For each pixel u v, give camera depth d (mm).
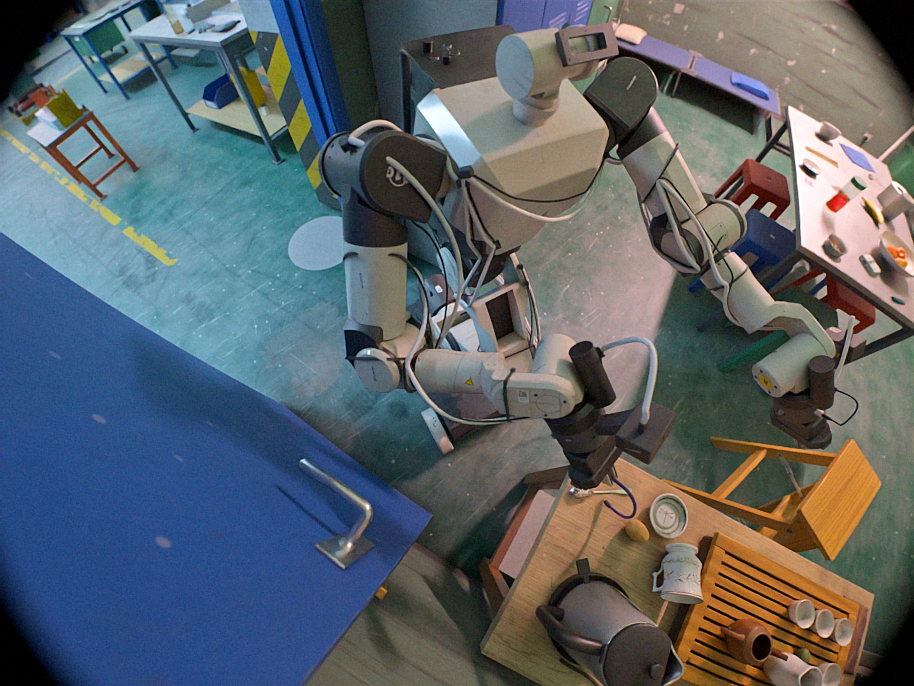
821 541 714
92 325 418
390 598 621
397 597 646
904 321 912
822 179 1188
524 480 1346
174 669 105
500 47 312
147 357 515
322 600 242
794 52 2149
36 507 118
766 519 882
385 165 350
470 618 755
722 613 578
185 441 341
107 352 380
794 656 455
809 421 466
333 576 295
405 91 402
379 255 422
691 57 2592
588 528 660
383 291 451
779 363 438
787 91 2432
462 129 385
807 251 997
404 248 446
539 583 617
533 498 1195
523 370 933
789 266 1115
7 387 163
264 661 144
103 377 309
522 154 396
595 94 443
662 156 472
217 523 242
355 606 266
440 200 488
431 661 464
